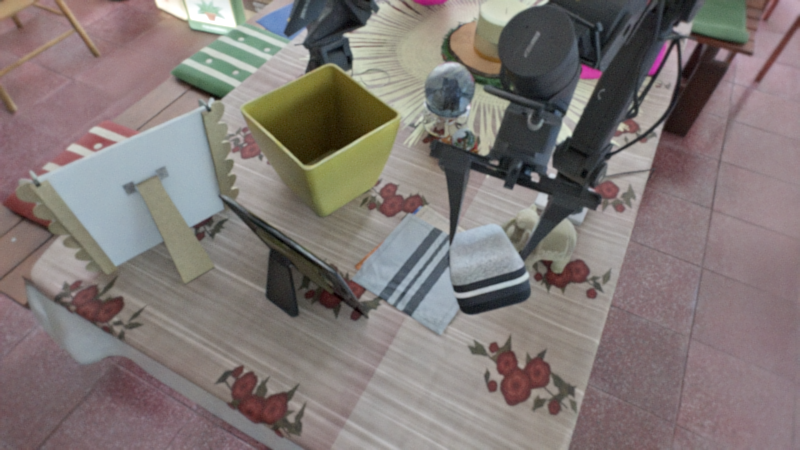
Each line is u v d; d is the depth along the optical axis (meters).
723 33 1.836
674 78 1.151
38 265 0.805
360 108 0.876
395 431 0.661
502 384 0.705
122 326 0.740
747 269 1.762
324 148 0.968
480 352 0.733
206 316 0.758
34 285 0.790
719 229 1.870
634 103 0.703
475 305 0.416
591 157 0.768
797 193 1.993
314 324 0.754
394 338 0.743
